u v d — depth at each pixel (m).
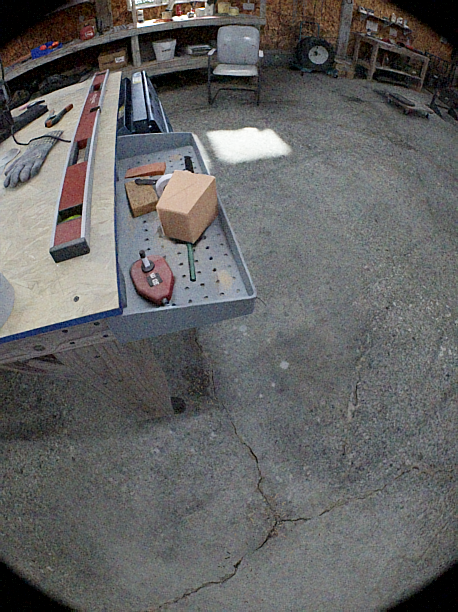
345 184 2.077
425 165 2.373
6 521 0.907
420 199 2.063
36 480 1.060
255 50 2.480
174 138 0.803
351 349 1.430
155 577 0.877
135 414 0.981
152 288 0.548
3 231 0.520
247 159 2.193
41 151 0.642
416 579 0.775
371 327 1.490
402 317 1.519
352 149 2.367
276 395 1.322
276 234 1.791
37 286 0.447
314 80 3.433
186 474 1.142
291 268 1.667
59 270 0.463
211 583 0.876
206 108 2.717
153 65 2.578
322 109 2.816
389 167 2.265
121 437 1.211
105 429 1.225
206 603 0.814
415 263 1.715
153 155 0.812
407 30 3.134
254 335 1.468
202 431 1.240
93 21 2.168
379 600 0.747
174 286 0.582
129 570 0.884
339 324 1.498
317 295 1.582
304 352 1.425
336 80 3.553
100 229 0.507
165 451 1.190
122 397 0.803
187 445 1.207
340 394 1.319
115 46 2.555
